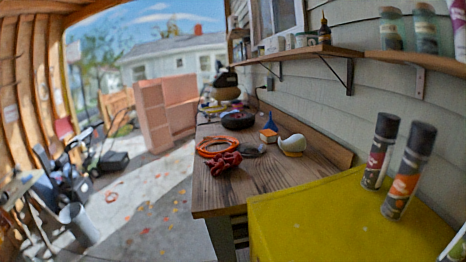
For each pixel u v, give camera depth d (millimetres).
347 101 546
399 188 221
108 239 1080
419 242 146
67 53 3358
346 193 355
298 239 265
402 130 320
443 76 159
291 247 251
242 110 1585
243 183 588
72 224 812
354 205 311
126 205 1557
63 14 1422
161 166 2369
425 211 201
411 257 131
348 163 548
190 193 1793
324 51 379
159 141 2738
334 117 642
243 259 815
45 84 1454
